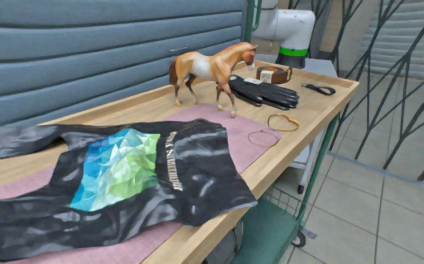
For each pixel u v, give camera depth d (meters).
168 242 0.273
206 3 1.162
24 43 0.649
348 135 2.009
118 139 0.403
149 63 1.000
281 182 1.490
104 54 0.826
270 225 1.032
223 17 1.312
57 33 0.696
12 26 0.631
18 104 0.679
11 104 0.668
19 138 0.408
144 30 0.924
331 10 3.093
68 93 0.771
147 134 0.454
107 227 0.281
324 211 1.312
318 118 0.502
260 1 0.839
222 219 0.276
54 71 0.719
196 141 0.408
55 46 0.701
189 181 0.331
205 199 0.317
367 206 1.358
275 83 0.744
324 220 1.261
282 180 1.505
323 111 0.583
